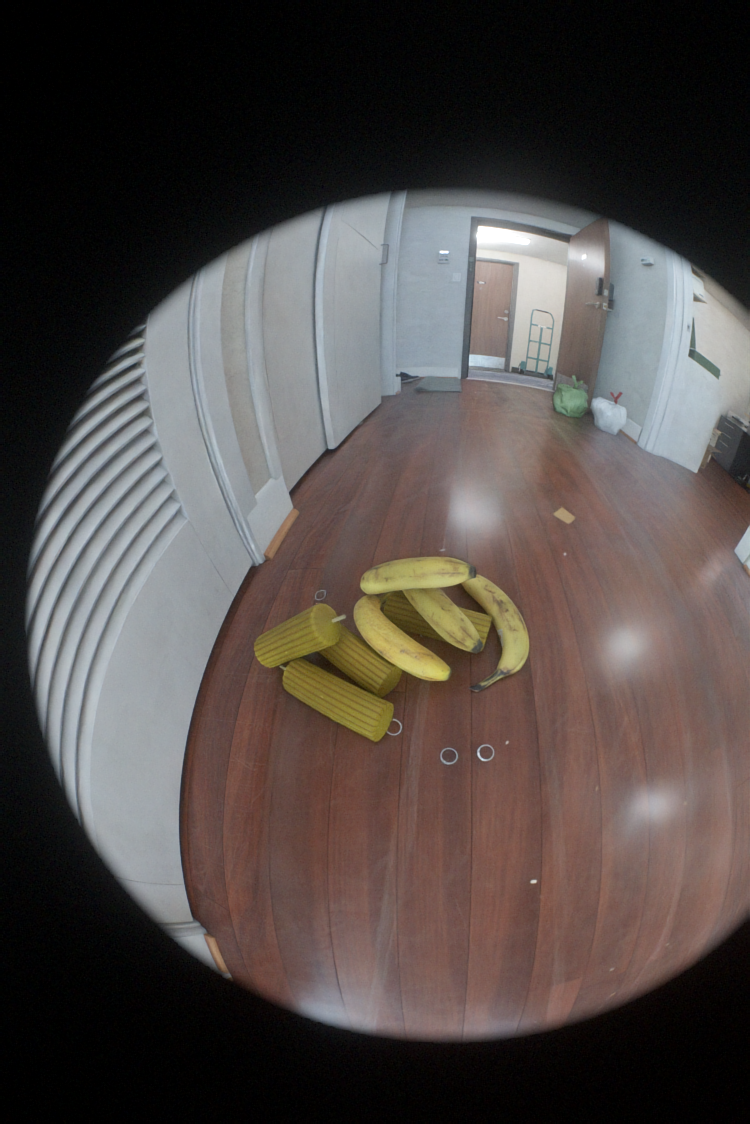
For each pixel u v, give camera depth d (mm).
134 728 158
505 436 938
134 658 180
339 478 694
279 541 525
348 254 259
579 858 230
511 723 343
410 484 667
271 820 239
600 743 323
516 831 260
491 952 147
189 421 204
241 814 233
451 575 303
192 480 260
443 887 215
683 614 463
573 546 553
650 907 148
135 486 155
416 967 126
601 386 1448
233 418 301
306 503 621
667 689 367
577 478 762
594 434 1163
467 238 632
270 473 473
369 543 528
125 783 105
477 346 2862
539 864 231
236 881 162
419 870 228
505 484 688
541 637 420
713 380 630
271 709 331
